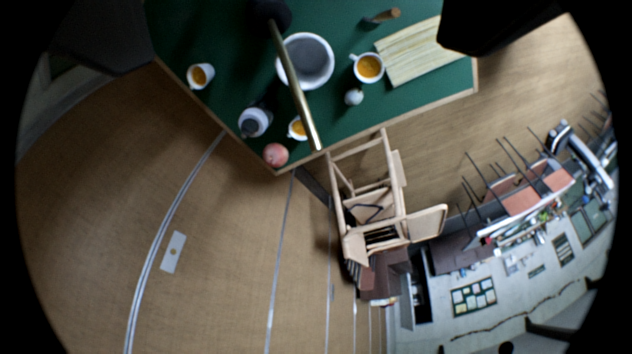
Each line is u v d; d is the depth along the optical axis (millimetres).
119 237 261
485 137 1041
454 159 1310
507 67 515
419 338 2156
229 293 539
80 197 162
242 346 443
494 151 1133
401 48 252
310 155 523
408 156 1354
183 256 446
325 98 374
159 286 320
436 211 621
